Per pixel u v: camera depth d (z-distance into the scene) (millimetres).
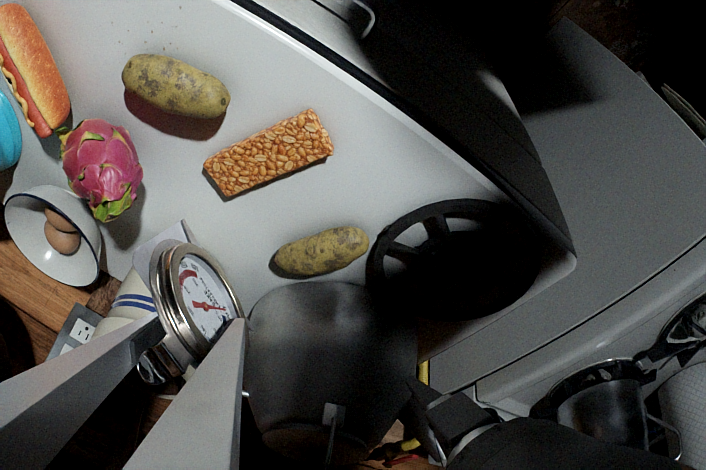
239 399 101
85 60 328
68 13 293
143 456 59
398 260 455
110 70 335
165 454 61
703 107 1025
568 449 160
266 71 328
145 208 451
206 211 442
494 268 434
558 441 175
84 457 394
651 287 453
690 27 859
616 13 926
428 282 460
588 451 146
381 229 429
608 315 500
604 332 493
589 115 720
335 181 396
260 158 370
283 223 440
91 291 669
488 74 747
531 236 388
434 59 539
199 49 318
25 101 307
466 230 415
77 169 321
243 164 377
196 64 328
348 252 412
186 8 293
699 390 513
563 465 143
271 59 320
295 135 350
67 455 413
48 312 593
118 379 110
